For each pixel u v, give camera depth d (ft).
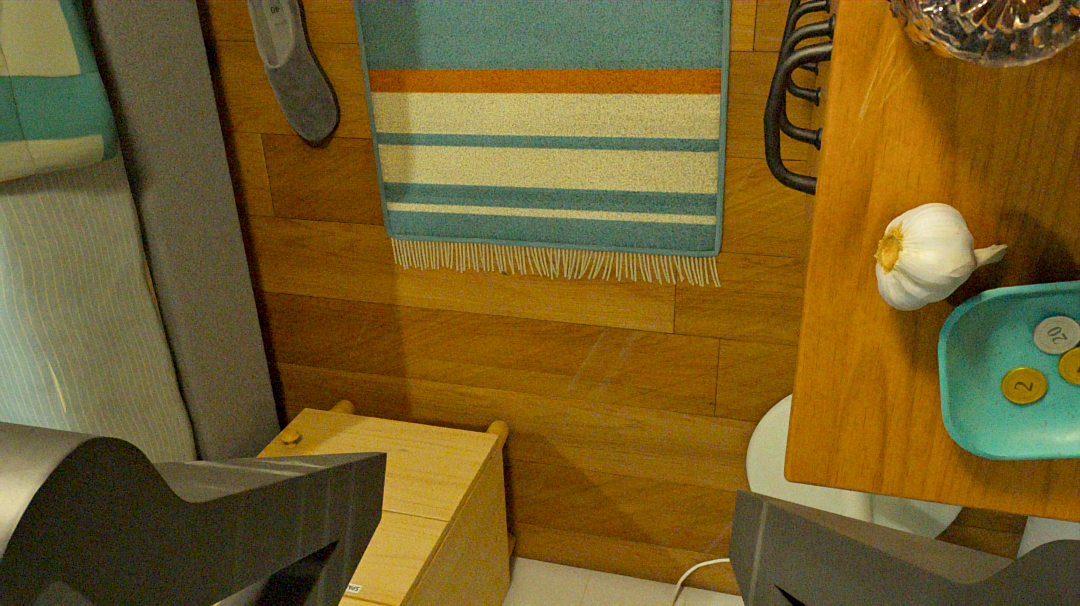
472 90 4.523
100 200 3.850
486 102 4.532
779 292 4.581
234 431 5.017
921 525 4.863
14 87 3.218
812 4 2.856
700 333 4.812
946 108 1.501
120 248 3.996
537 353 5.162
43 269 3.604
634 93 4.305
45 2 3.272
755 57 4.100
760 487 5.054
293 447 5.029
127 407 4.146
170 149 4.272
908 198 1.585
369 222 5.082
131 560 0.196
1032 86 1.451
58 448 0.170
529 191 4.688
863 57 1.502
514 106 4.500
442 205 4.869
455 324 5.231
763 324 4.686
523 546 5.876
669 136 4.353
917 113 1.518
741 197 4.413
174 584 0.217
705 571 5.543
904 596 0.251
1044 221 1.539
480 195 4.777
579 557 5.782
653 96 4.286
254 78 4.869
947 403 1.648
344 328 5.473
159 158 4.203
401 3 4.422
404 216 4.968
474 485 4.768
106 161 3.856
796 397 1.827
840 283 1.690
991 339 1.638
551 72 4.370
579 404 5.242
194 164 4.455
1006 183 1.528
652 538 5.542
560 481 5.542
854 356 1.748
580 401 5.231
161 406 4.379
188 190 4.430
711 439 5.096
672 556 5.563
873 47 1.490
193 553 0.225
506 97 4.490
